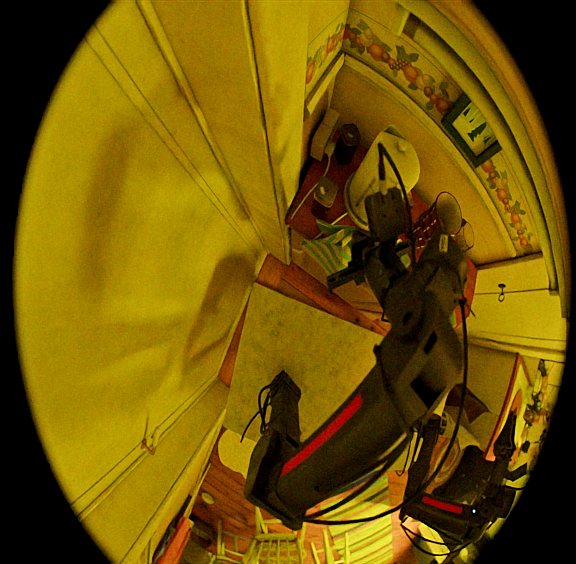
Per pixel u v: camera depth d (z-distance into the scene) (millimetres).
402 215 209
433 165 465
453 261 158
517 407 486
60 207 90
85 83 55
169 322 494
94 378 213
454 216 391
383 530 1326
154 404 517
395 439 136
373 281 256
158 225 321
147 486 374
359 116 528
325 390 619
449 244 161
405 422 126
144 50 109
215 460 1400
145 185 246
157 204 295
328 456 149
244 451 1400
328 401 617
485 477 799
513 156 79
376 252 258
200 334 782
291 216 590
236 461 1394
